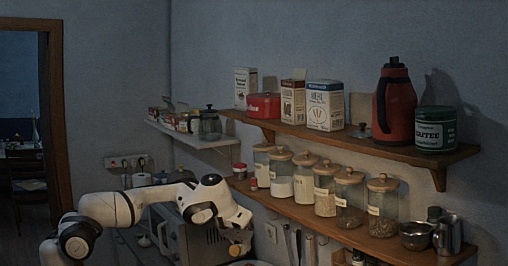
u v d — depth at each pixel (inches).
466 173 45.09
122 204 43.02
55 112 82.91
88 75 89.93
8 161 123.59
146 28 101.27
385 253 42.50
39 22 82.19
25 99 183.46
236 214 51.46
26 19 80.05
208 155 88.19
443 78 48.07
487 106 43.97
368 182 48.20
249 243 54.06
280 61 70.21
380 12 55.31
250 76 68.03
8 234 119.76
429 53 49.63
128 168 94.16
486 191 43.19
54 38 84.47
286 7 69.71
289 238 66.91
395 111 45.00
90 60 90.61
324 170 53.06
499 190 42.14
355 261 53.11
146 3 101.73
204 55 90.52
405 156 41.18
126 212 42.86
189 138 77.20
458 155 40.95
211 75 87.80
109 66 93.79
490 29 44.31
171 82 104.04
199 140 76.01
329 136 50.28
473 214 44.00
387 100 45.32
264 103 61.69
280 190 59.36
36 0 82.44
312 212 54.33
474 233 43.66
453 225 41.54
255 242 74.36
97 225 40.38
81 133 87.11
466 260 43.97
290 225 66.80
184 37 98.75
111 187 90.38
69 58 87.06
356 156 56.97
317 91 54.23
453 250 41.05
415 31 51.23
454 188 45.99
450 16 47.90
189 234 65.81
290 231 66.76
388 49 54.04
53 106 82.89
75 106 86.90
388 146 45.06
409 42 51.77
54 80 83.58
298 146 65.94
